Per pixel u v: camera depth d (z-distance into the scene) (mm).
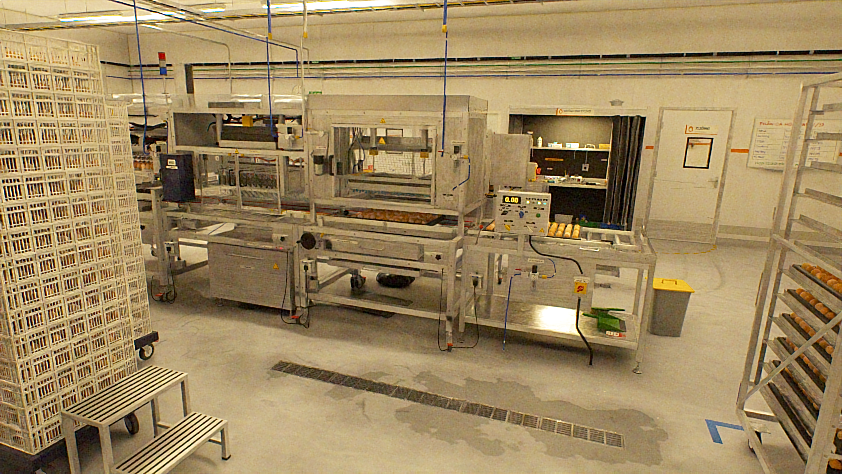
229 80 10253
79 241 2319
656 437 2819
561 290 3633
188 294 4925
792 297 2443
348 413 2972
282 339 3961
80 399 2407
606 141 7932
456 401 3136
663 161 7792
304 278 4169
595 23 7715
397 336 4076
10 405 2194
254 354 3693
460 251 6918
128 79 11063
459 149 3667
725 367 3688
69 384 2386
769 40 7008
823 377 2142
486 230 3815
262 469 2474
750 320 4636
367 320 4392
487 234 3799
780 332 4372
